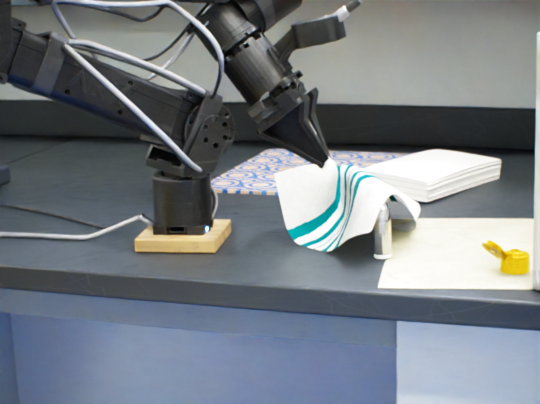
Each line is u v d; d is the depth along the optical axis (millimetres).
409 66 1677
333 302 1016
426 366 1049
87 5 1029
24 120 1891
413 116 1674
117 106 1086
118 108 1087
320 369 1736
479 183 1411
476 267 1061
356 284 1025
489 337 1023
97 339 1855
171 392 1832
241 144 1746
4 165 1474
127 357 1844
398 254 1114
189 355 1805
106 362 1859
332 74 1718
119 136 1839
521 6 1603
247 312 1119
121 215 1314
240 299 1045
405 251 1124
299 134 1166
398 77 1686
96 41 1834
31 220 1304
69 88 1053
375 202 1089
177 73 1800
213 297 1054
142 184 1480
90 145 1783
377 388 1712
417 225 1223
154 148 1193
